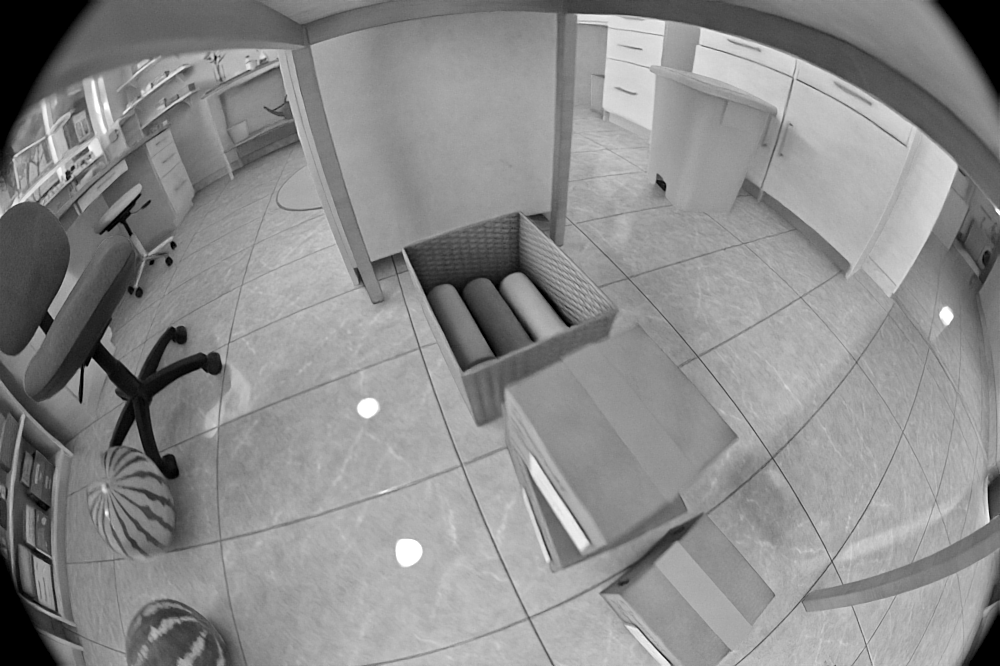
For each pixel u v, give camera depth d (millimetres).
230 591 429
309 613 437
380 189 776
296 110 527
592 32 1805
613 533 282
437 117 695
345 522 555
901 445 539
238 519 531
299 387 740
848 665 243
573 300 729
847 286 961
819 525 482
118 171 773
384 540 539
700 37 1077
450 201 891
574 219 1130
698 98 829
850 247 912
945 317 884
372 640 422
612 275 947
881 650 214
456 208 916
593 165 1440
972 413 493
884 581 212
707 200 1154
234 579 448
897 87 95
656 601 356
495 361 528
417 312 874
